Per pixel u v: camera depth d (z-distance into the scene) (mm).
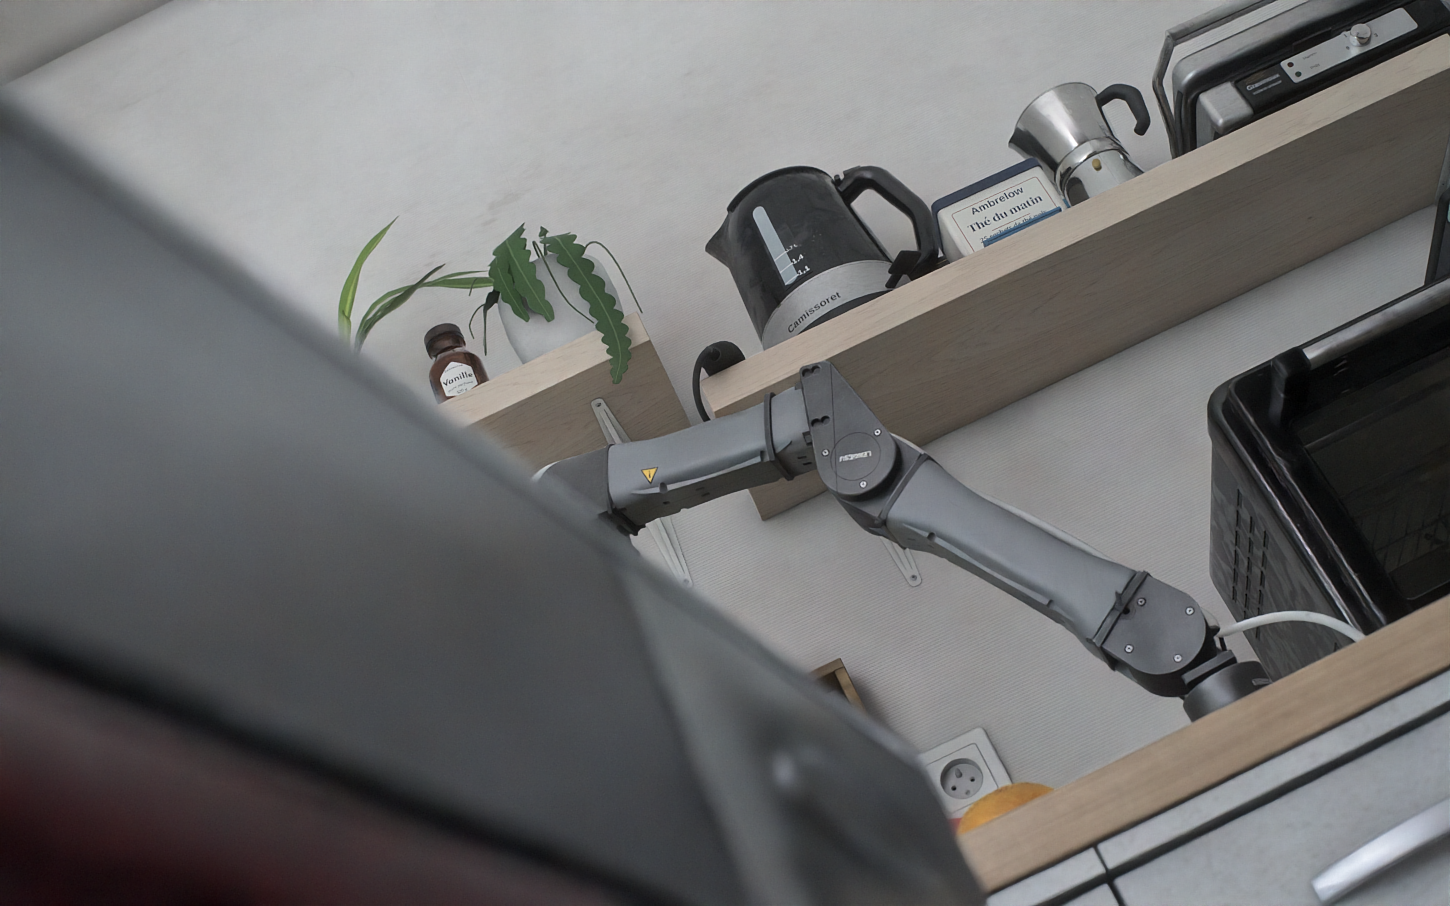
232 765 163
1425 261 1840
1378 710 1002
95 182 206
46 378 172
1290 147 1687
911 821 407
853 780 374
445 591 235
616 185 2131
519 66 2260
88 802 141
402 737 199
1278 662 1558
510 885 202
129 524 171
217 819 156
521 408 1748
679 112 2163
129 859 143
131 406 185
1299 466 1349
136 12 2471
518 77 2251
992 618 1765
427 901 182
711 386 1696
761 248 1823
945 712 1730
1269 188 1730
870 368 1722
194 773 157
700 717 305
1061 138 1776
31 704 141
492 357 2053
